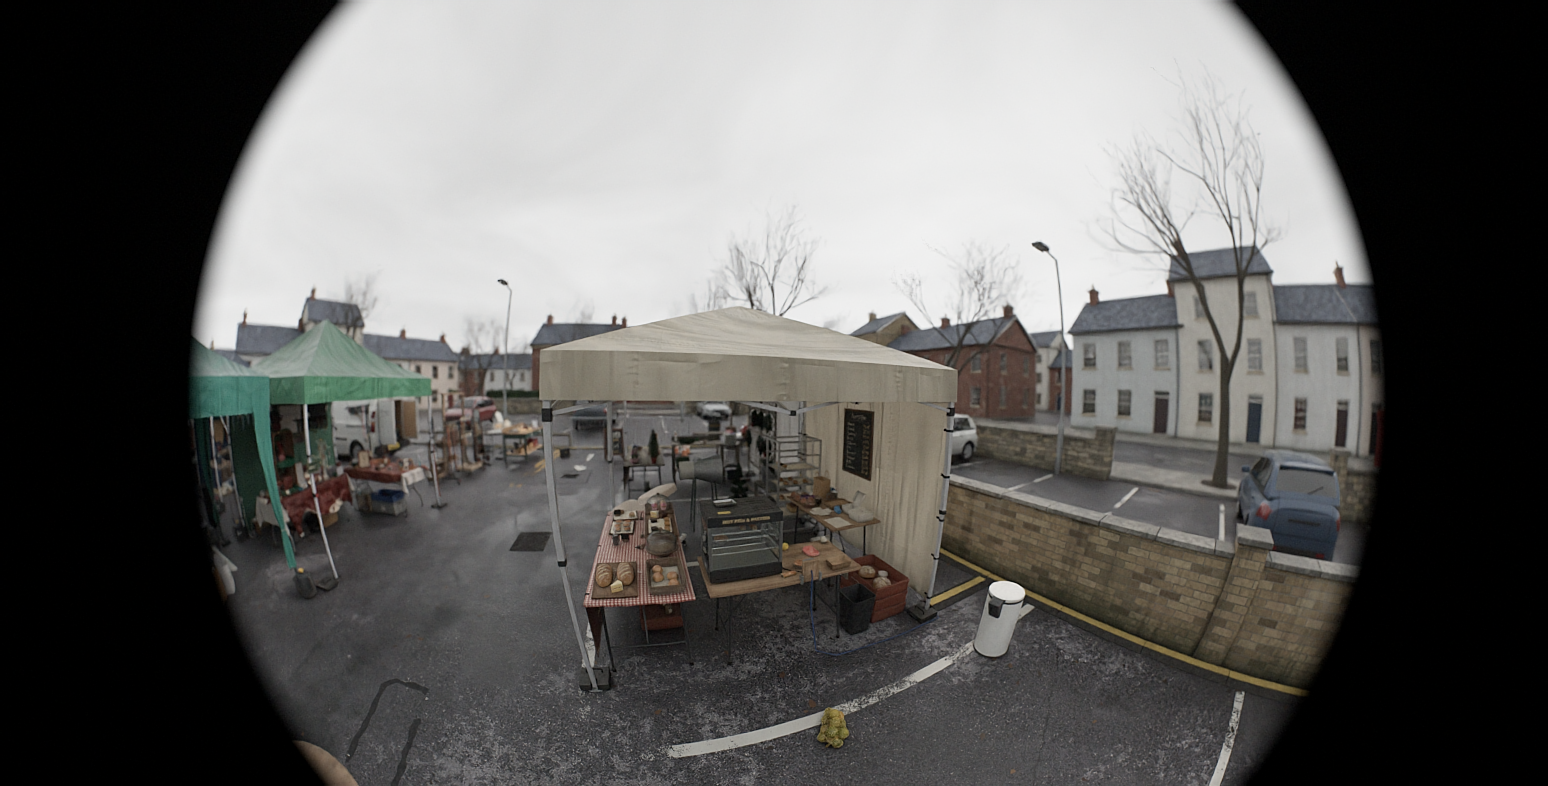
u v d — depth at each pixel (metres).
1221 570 1.025
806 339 2.874
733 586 2.206
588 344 1.784
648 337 2.109
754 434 7.632
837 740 1.426
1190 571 1.309
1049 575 2.676
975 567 3.501
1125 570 1.915
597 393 1.708
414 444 7.771
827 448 4.811
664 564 2.388
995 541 3.403
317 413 2.339
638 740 1.340
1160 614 1.455
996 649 2.016
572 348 1.674
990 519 3.509
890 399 2.439
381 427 5.050
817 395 2.205
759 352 2.254
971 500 3.805
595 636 1.893
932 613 2.711
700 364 1.922
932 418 2.985
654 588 1.985
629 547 2.645
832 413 4.709
